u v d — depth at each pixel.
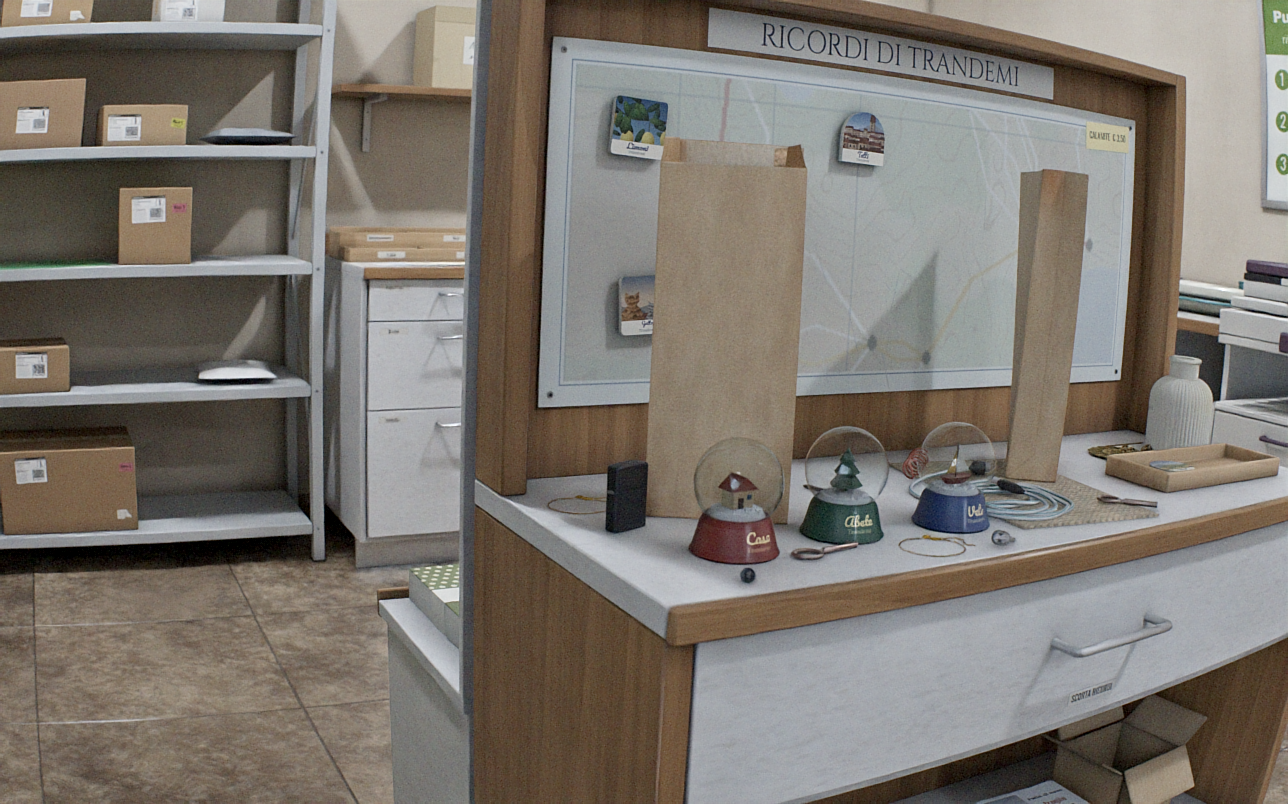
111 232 3.562
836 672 0.905
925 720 0.961
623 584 0.882
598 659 0.925
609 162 1.149
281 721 2.466
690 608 0.822
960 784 1.518
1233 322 2.822
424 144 4.001
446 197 4.068
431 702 1.337
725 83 1.193
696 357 1.027
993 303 1.404
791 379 1.030
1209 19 3.552
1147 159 1.506
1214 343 3.513
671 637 0.819
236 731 2.389
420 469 3.525
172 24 3.131
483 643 1.159
